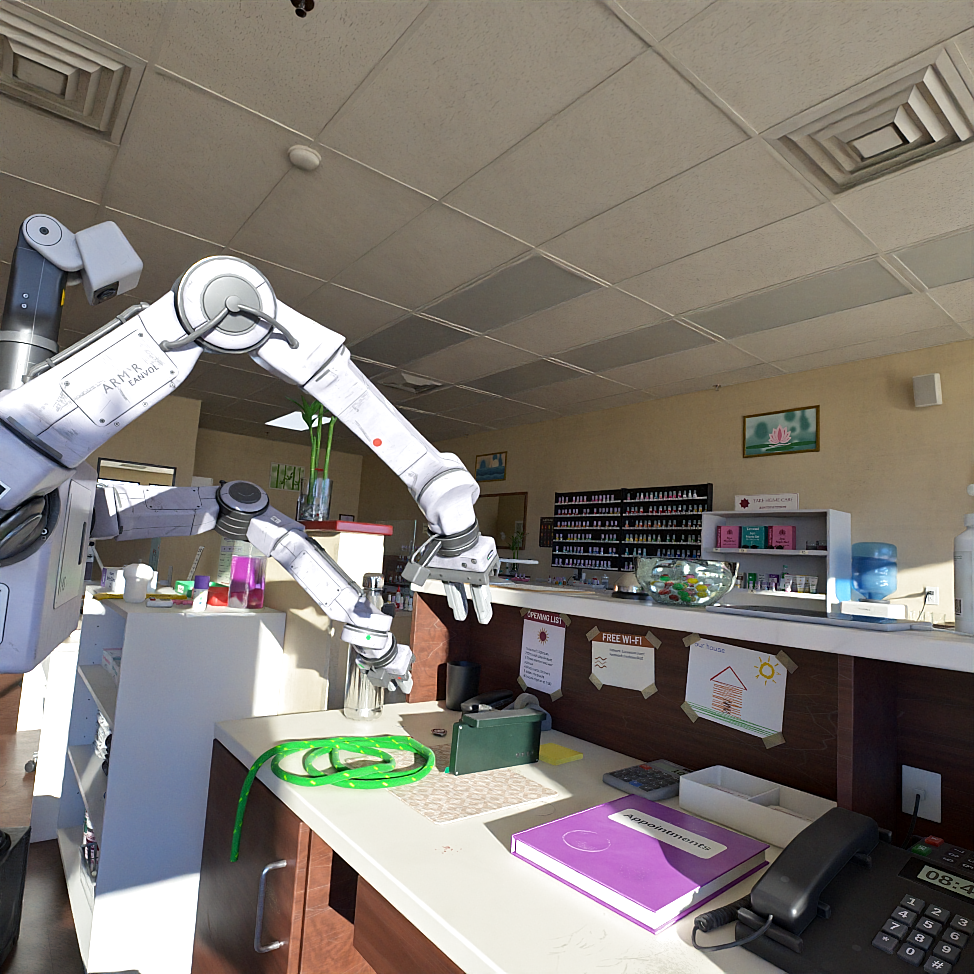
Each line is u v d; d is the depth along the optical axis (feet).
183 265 12.132
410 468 2.471
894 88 6.606
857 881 1.969
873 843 2.077
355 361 17.673
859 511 14.518
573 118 7.464
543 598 3.693
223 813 3.586
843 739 2.426
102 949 4.684
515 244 10.577
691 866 2.231
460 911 1.980
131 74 7.111
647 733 3.684
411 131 7.868
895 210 8.824
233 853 3.082
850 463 14.802
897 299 11.578
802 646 2.502
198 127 8.025
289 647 5.586
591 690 4.056
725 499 17.267
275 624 5.655
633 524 19.632
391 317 14.221
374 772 3.043
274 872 2.937
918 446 13.716
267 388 21.370
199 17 6.304
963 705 2.516
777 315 12.705
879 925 1.787
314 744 3.384
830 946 1.747
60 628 2.467
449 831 2.563
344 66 6.862
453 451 28.003
